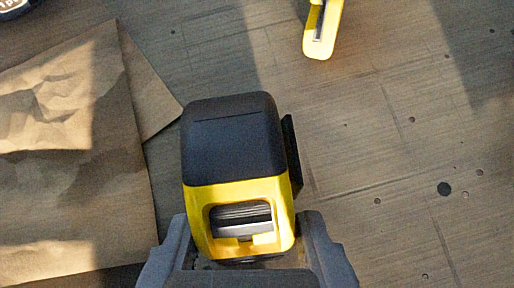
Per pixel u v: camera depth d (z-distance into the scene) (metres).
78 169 0.256
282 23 0.278
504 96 0.240
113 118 0.257
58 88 0.262
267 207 0.173
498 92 0.241
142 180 0.251
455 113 0.241
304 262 0.167
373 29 0.268
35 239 0.228
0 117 0.260
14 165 0.259
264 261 0.226
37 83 0.264
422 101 0.246
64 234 0.229
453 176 0.228
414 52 0.258
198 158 0.177
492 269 0.208
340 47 0.266
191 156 0.177
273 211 0.175
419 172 0.232
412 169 0.233
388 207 0.227
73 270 0.223
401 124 0.243
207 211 0.177
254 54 0.273
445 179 0.228
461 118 0.239
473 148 0.232
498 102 0.239
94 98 0.260
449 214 0.221
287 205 0.171
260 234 0.181
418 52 0.258
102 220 0.234
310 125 0.251
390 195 0.230
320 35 0.246
